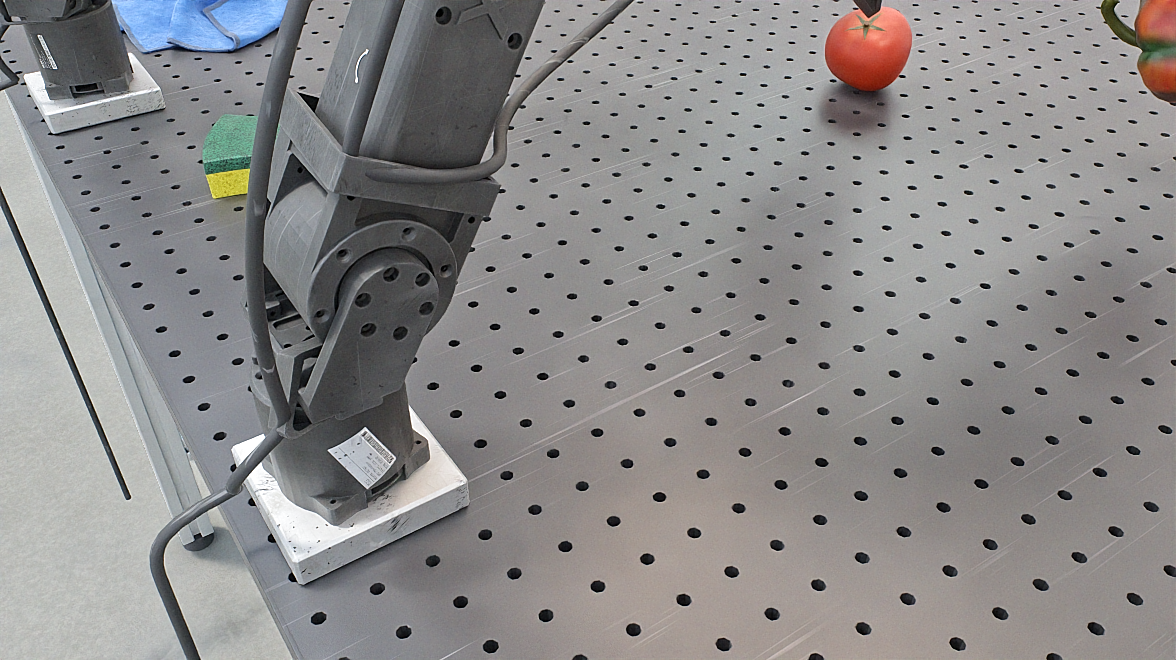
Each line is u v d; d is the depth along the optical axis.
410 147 0.354
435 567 0.426
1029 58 0.836
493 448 0.481
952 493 0.458
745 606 0.410
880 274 0.594
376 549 0.434
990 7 0.926
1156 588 0.417
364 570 0.425
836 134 0.733
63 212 1.202
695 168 0.697
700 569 0.425
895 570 0.424
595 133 0.736
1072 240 0.621
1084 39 0.866
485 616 0.406
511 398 0.509
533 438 0.487
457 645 0.396
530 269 0.599
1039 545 0.435
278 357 0.388
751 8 0.929
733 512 0.449
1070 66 0.823
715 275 0.594
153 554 0.415
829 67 0.786
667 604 0.411
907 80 0.805
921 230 0.631
